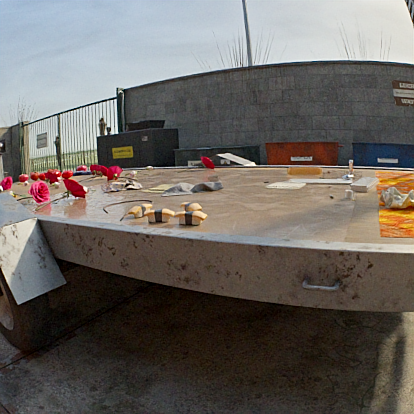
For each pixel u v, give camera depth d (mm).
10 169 8917
